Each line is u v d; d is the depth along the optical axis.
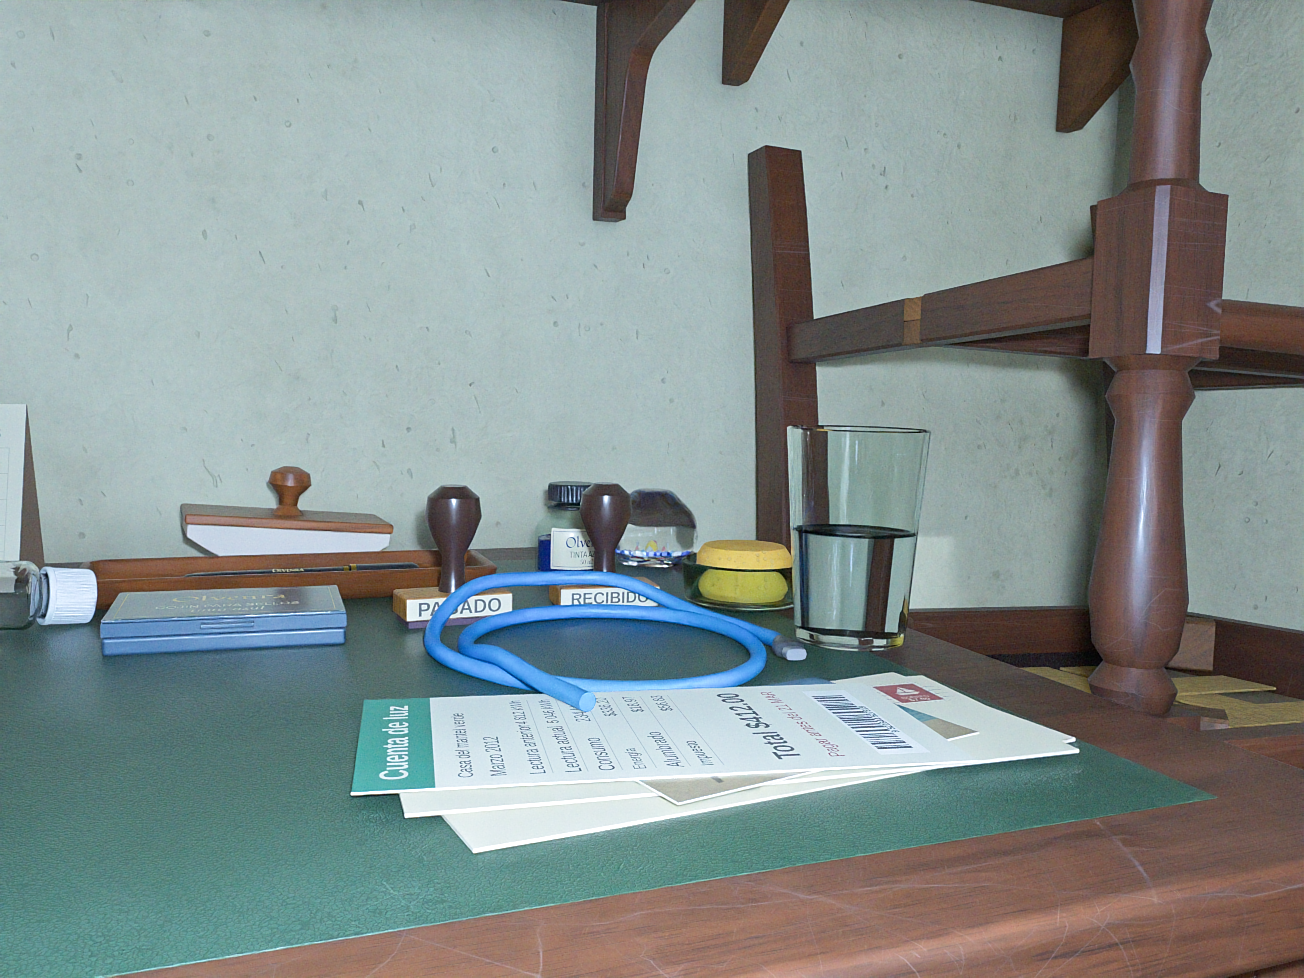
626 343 0.931
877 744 0.398
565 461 0.922
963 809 0.353
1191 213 0.480
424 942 0.262
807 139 0.975
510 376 0.896
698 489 0.971
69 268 0.769
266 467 0.833
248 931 0.264
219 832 0.320
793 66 0.962
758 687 0.469
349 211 0.836
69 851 0.305
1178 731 0.442
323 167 0.825
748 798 0.355
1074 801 0.362
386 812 0.338
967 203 1.046
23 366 0.765
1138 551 0.491
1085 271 0.532
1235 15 0.976
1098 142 1.097
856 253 1.006
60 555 0.786
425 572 0.668
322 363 0.840
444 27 0.848
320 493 0.849
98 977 0.242
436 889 0.288
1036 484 1.113
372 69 0.831
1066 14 1.050
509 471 0.904
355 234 0.839
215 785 0.357
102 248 0.776
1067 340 0.716
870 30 0.987
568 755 0.377
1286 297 0.934
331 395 0.845
